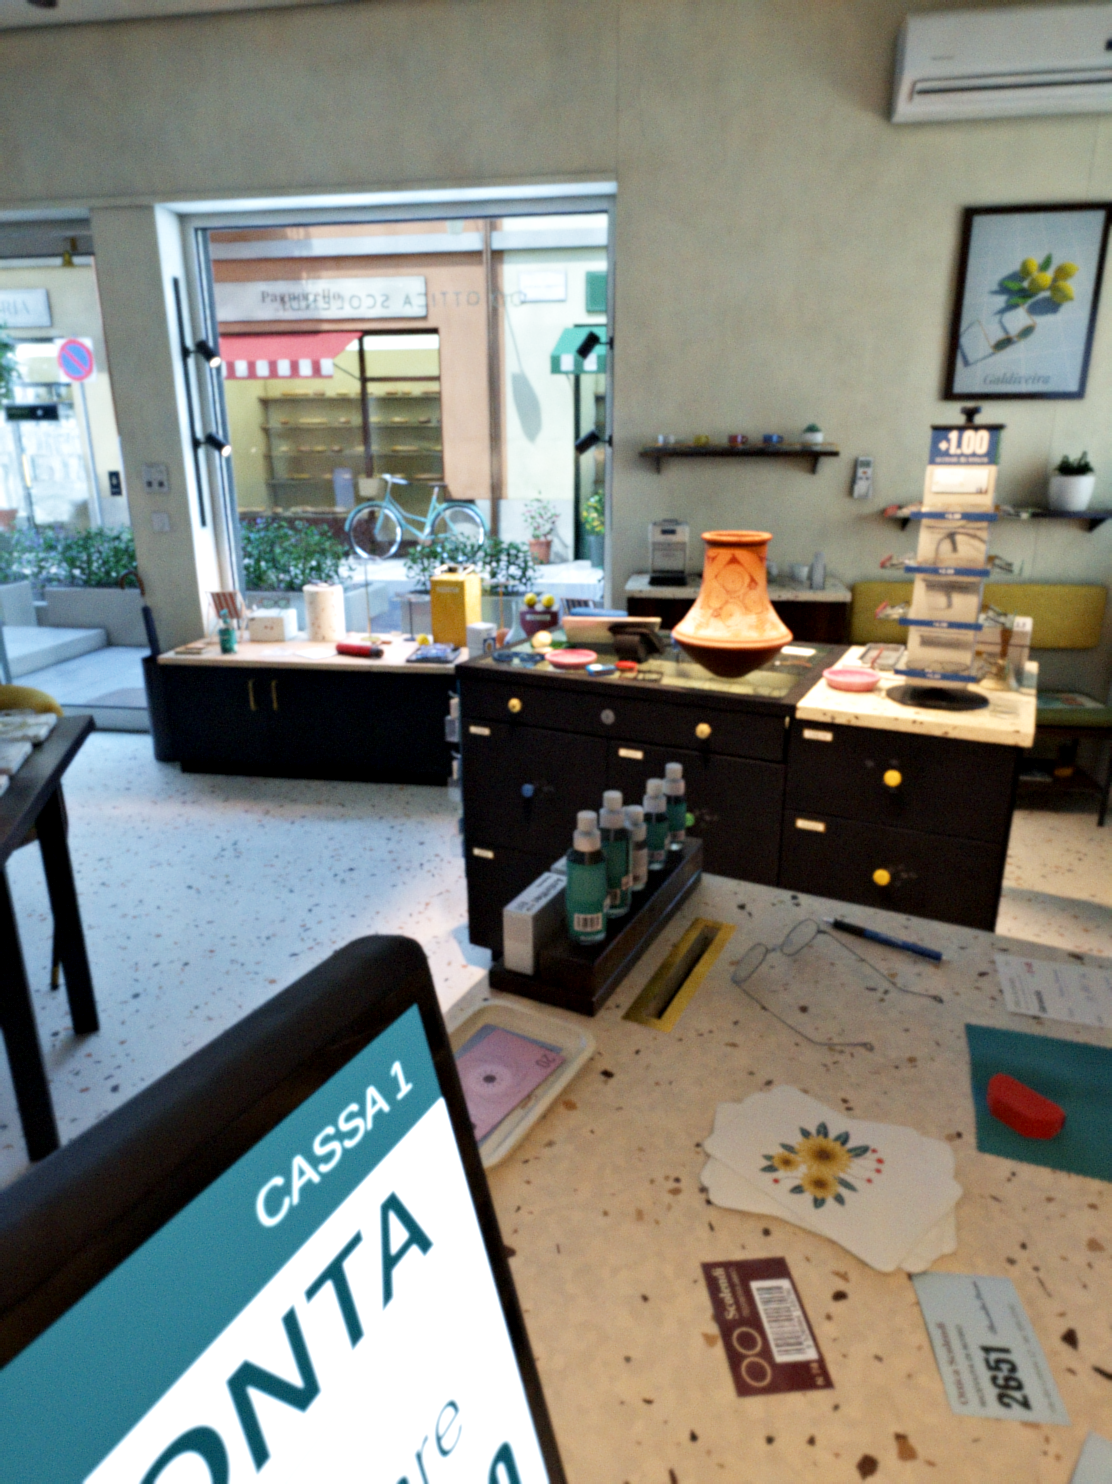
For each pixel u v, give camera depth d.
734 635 2.051
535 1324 0.537
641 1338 0.528
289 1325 0.191
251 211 3.923
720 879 1.084
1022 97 3.112
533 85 3.457
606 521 4.071
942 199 3.360
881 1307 0.547
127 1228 0.163
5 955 1.769
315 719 3.924
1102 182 3.270
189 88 3.644
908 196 3.374
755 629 2.060
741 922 0.987
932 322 3.480
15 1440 0.143
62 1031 2.329
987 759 1.814
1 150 3.826
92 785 4.018
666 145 3.446
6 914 1.748
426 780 3.982
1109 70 3.014
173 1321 0.168
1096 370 3.443
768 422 3.672
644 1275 0.569
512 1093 0.718
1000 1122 0.690
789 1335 0.528
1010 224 3.331
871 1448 0.470
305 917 2.886
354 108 3.574
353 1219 0.210
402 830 3.534
